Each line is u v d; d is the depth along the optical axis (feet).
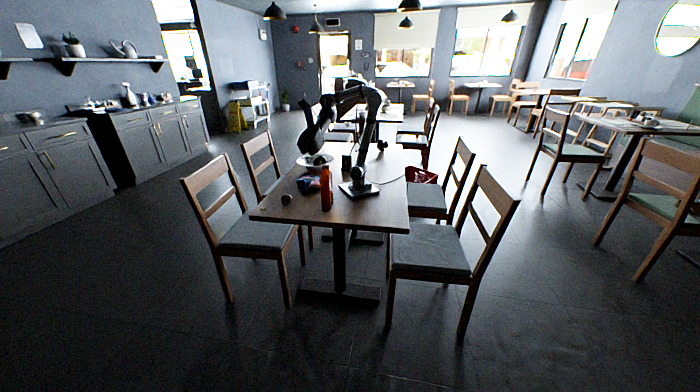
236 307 5.292
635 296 5.339
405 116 22.587
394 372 4.124
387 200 4.132
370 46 23.103
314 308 5.232
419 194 6.258
